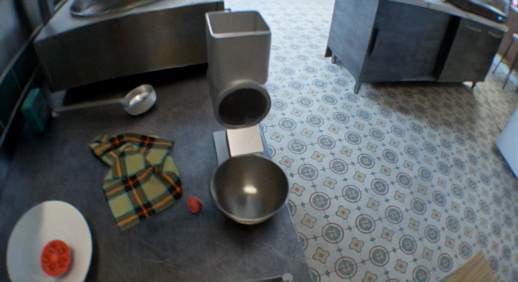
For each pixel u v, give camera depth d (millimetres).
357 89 2172
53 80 622
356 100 2165
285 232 470
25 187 485
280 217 488
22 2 548
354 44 1989
